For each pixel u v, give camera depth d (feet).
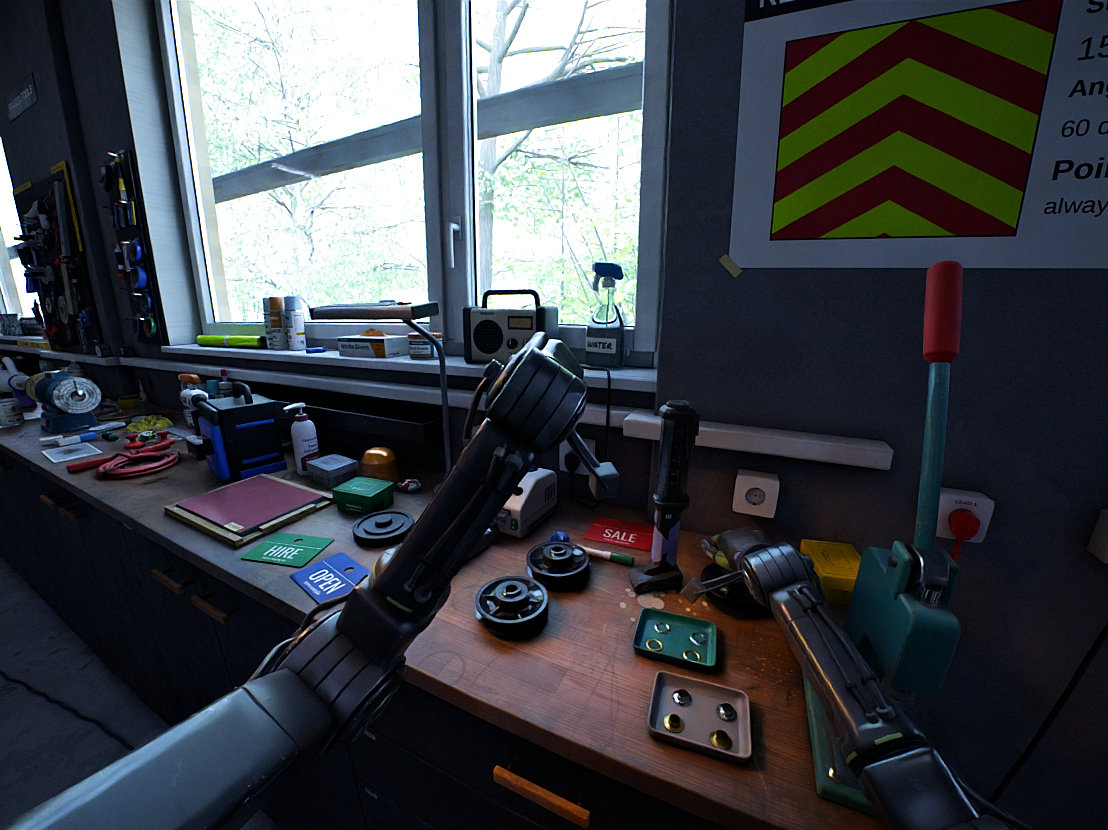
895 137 2.094
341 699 0.968
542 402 0.974
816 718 1.543
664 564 2.396
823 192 2.295
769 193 2.414
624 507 3.507
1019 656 2.352
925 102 2.005
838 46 2.103
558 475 3.733
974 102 1.922
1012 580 2.293
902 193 2.138
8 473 5.279
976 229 2.035
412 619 1.060
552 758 1.684
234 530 2.868
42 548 5.336
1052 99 1.797
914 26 1.950
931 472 1.304
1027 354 2.057
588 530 3.118
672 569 2.414
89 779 0.558
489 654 1.963
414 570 1.034
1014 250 1.986
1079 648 2.210
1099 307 1.891
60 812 0.511
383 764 2.338
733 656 1.937
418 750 2.125
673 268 2.756
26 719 4.398
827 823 1.238
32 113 6.537
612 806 1.602
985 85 1.889
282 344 5.310
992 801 2.404
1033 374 2.063
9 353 10.474
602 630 2.126
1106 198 1.793
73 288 6.898
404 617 1.048
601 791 1.607
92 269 6.680
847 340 2.416
